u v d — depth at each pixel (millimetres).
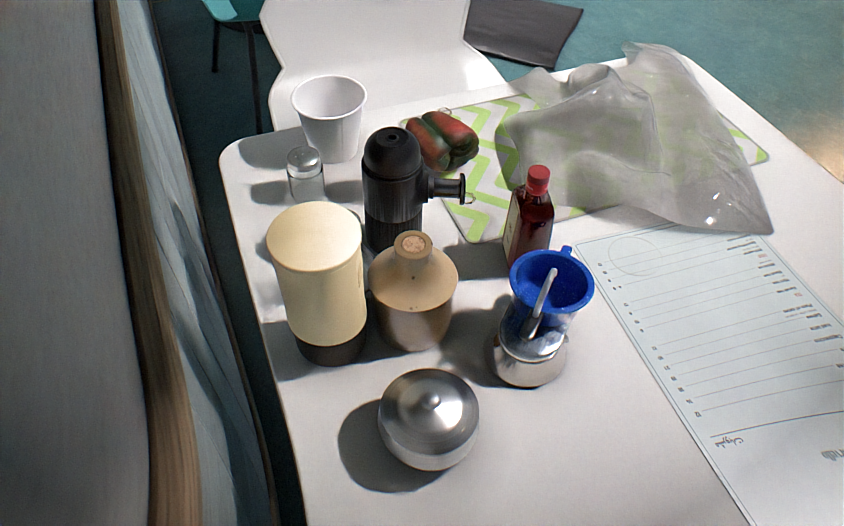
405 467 566
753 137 910
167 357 410
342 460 571
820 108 1943
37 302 259
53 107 407
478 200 823
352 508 544
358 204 824
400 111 967
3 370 208
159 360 408
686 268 734
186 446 366
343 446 581
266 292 721
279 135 929
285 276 527
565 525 537
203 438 523
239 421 884
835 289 704
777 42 2230
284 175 866
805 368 634
